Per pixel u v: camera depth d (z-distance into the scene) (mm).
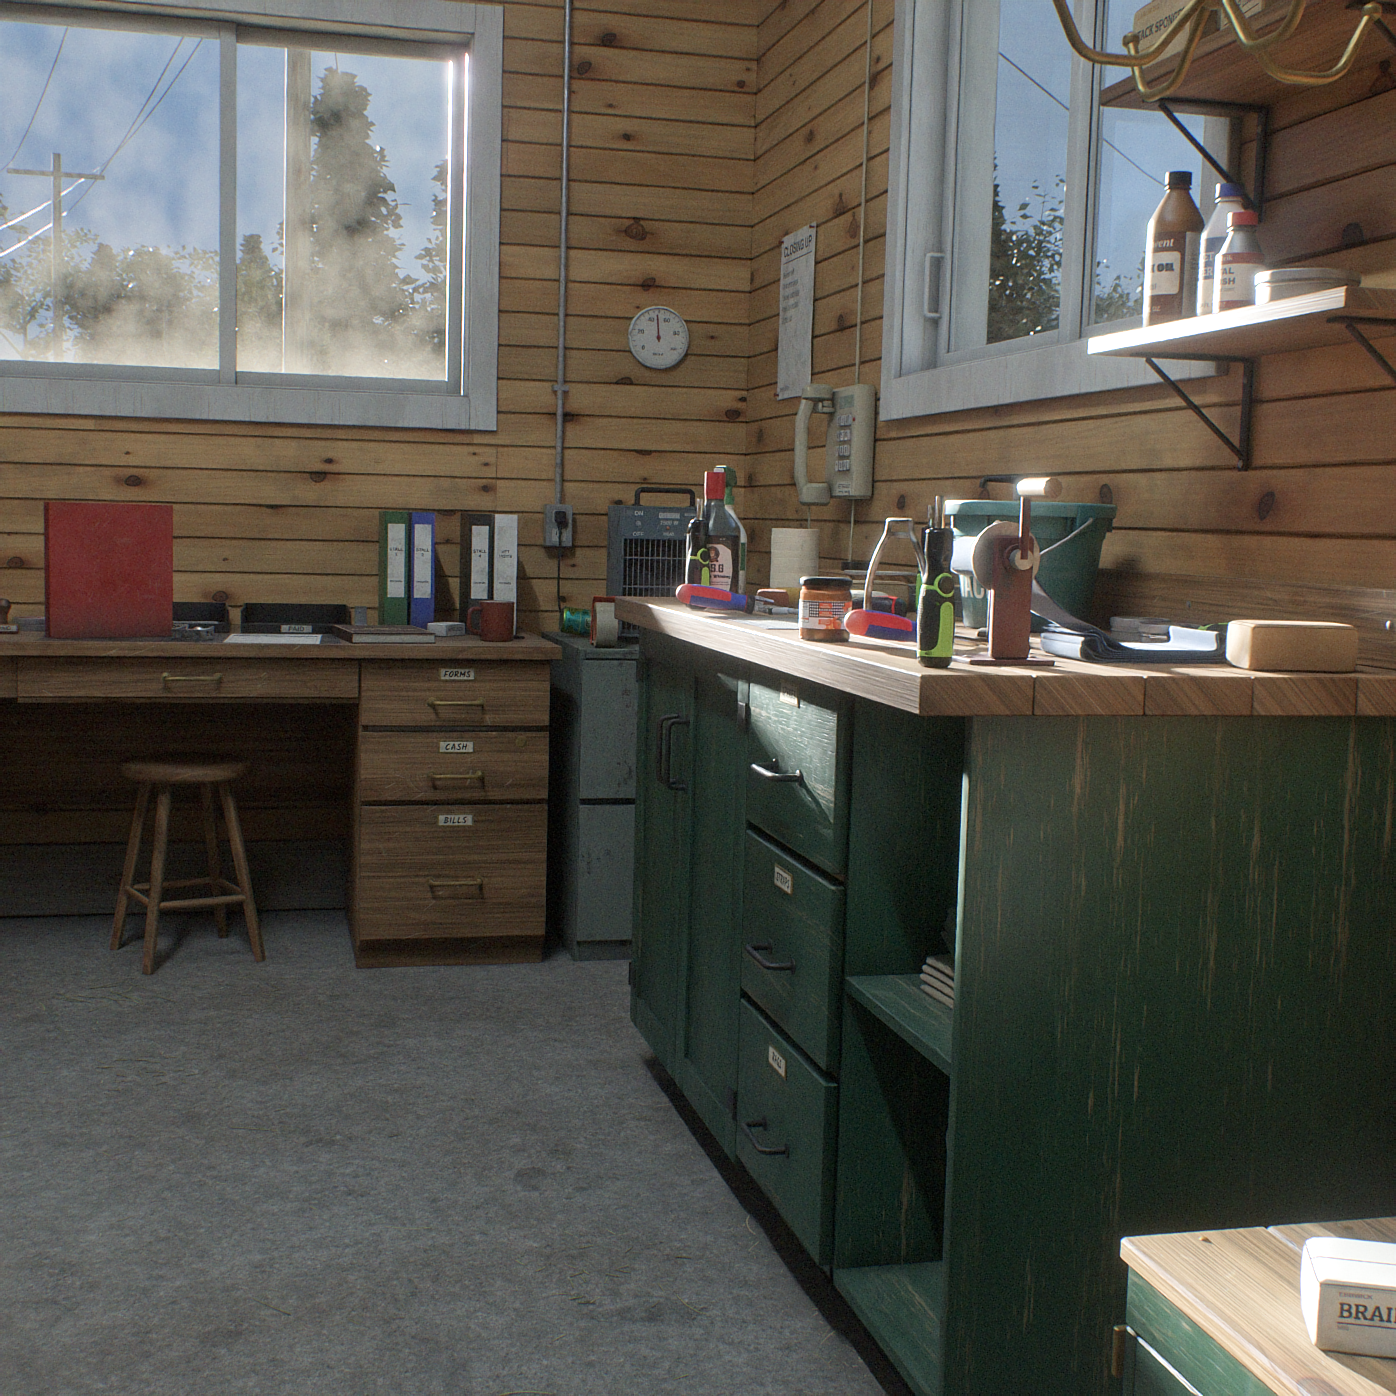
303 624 4485
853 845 2196
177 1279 2419
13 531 4374
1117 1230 1918
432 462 4598
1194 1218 1939
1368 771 1934
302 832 4615
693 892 2926
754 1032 2536
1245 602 2308
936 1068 2253
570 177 4608
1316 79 1526
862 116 3864
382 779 3999
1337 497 2153
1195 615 2432
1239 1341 1221
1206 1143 1933
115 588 3932
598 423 4690
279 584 4538
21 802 4391
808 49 4255
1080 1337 1920
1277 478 2280
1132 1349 1381
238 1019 3650
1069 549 2507
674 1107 3181
